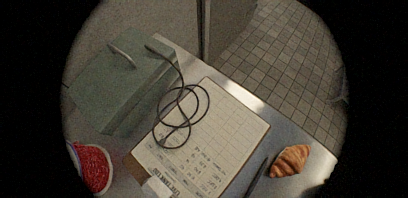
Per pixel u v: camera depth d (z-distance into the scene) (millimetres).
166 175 274
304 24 1774
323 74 1441
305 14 1887
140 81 252
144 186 252
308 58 1522
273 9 1871
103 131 221
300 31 1704
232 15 1097
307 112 1265
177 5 622
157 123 317
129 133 304
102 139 304
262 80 1393
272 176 257
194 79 366
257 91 1346
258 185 271
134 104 264
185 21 750
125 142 303
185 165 282
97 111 230
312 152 294
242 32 1651
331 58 1547
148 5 498
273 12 1840
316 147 298
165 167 280
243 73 1422
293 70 1448
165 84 328
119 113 237
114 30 451
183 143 292
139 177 273
